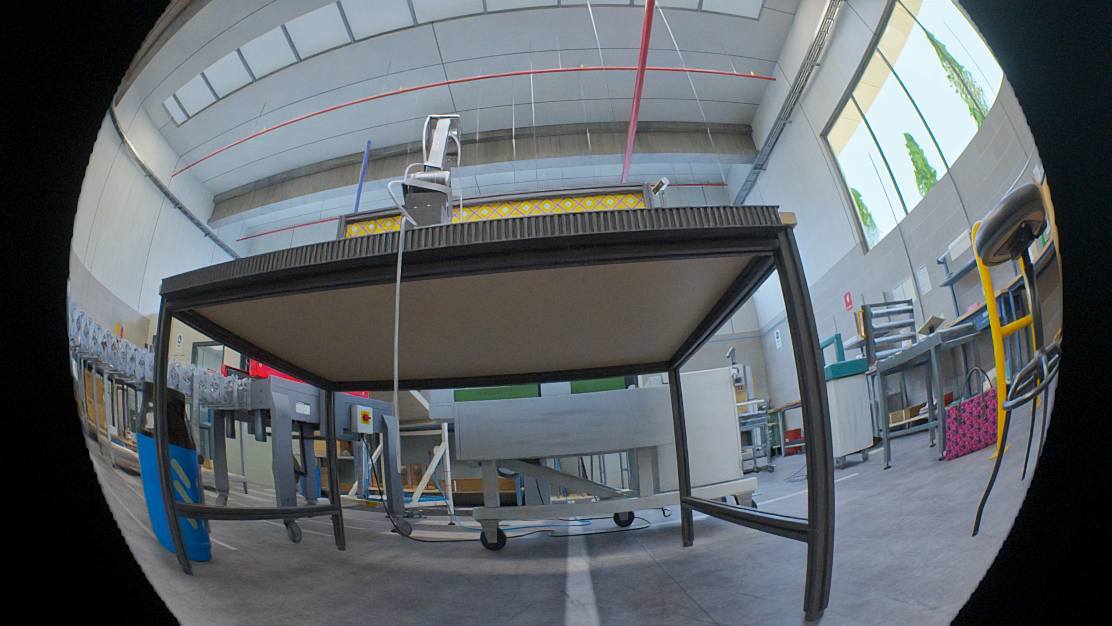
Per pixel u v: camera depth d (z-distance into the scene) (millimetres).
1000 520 350
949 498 864
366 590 1061
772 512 904
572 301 1128
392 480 2311
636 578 1258
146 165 4803
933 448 2018
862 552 855
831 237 5992
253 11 3966
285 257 770
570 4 5607
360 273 797
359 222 2177
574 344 1509
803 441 6130
